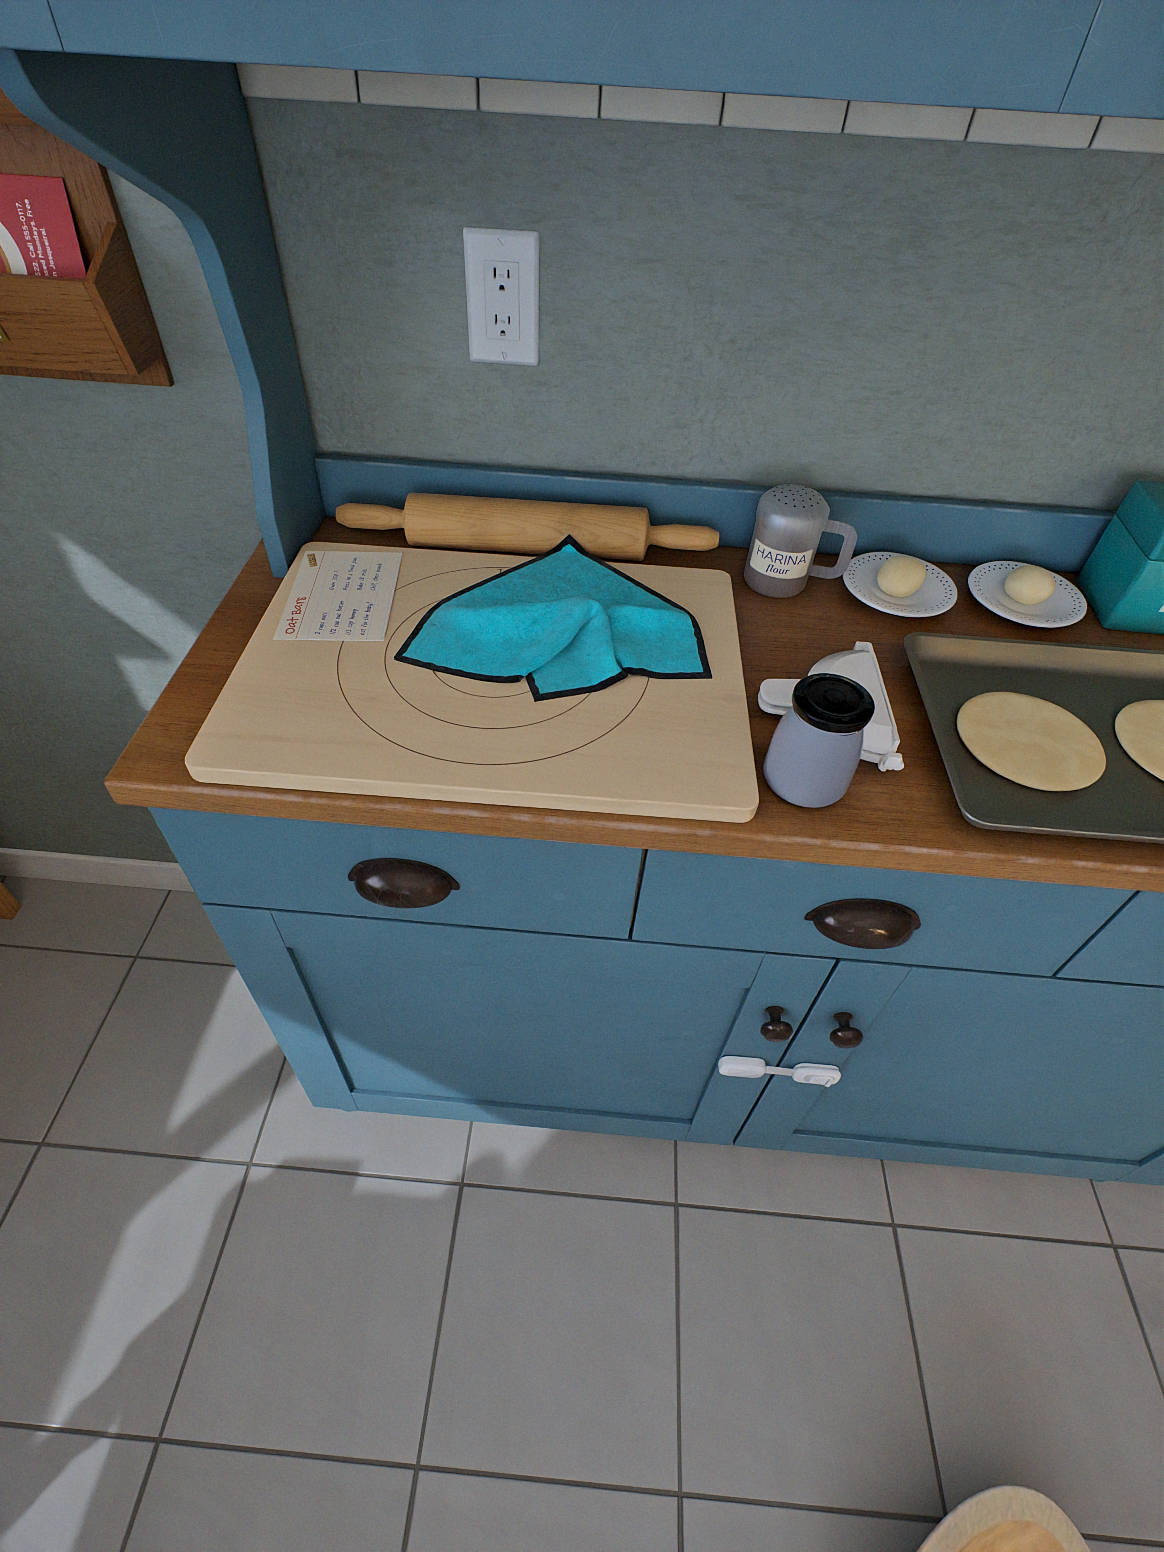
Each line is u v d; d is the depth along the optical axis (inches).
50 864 60.16
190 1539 37.25
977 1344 43.64
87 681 46.19
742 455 33.41
